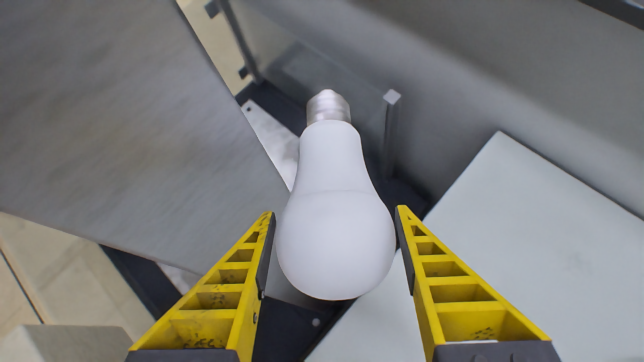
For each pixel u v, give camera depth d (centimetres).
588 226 46.5
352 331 44.9
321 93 20.5
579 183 48.9
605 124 40.1
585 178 48.6
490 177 50.8
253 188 20.5
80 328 39.7
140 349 11.0
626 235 45.5
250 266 13.9
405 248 14.4
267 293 35.7
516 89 45.8
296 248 15.6
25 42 8.0
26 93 8.7
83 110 10.1
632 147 39.7
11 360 31.7
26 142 9.4
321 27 69.0
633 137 38.7
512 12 38.3
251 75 107.0
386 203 89.4
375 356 43.5
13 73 8.2
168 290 87.1
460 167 70.8
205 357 10.6
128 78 10.6
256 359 78.6
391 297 46.0
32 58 8.4
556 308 43.1
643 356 40.0
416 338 43.7
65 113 9.8
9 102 8.5
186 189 15.9
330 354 44.2
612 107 37.9
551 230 46.9
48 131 9.7
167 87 11.8
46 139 9.8
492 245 47.0
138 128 11.9
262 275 14.2
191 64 12.0
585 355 40.8
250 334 12.4
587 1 28.5
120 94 10.7
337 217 15.5
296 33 78.4
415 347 43.3
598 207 47.3
